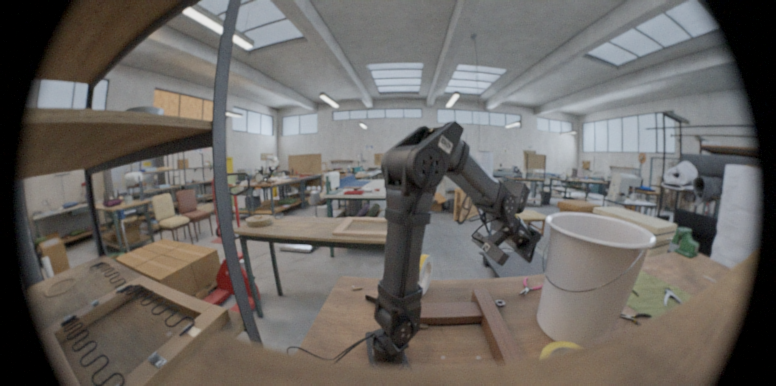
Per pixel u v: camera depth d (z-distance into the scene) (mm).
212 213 5376
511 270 2206
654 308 342
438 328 492
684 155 1484
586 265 324
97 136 147
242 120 9302
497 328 418
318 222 1735
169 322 315
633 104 6140
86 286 281
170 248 1798
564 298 368
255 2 3138
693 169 1300
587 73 5148
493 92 9289
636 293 431
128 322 259
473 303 535
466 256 2971
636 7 1501
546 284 439
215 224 4328
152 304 348
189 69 4837
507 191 450
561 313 373
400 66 7534
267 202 5823
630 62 3561
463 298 611
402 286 321
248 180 1815
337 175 3068
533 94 8627
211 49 4088
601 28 2573
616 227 412
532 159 5962
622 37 2833
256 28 4072
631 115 6447
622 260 271
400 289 323
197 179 6779
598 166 9304
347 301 609
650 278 483
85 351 123
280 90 7962
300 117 12308
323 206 3876
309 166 7458
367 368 64
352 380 59
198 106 6466
